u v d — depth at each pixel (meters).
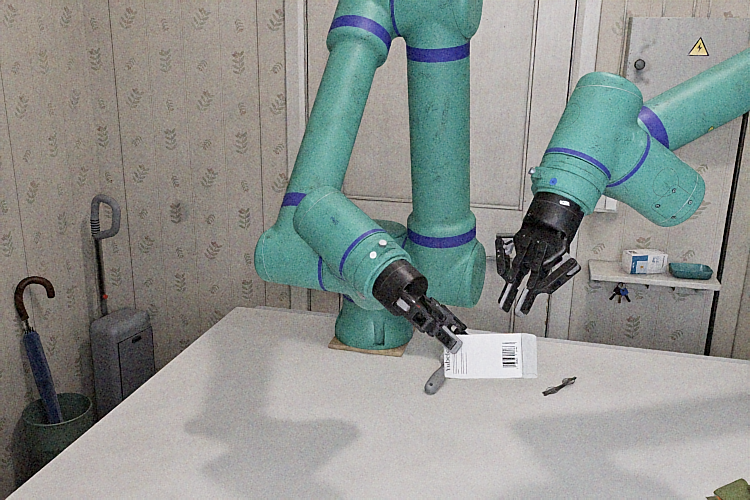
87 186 2.572
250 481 1.263
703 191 1.086
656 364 1.728
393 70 2.293
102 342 2.489
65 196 2.456
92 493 1.225
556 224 0.997
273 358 1.732
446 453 1.354
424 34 1.417
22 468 2.355
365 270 1.078
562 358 1.753
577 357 1.759
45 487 1.239
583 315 2.360
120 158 2.594
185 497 1.218
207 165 2.522
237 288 2.633
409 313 1.006
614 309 2.330
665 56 1.990
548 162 1.026
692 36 1.960
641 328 2.327
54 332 2.458
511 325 2.433
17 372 2.294
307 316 1.986
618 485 1.266
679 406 1.535
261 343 1.813
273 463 1.316
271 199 2.502
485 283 2.422
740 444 1.397
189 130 2.500
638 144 1.032
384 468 1.305
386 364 1.709
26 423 2.222
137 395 1.551
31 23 2.228
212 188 2.543
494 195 2.330
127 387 2.555
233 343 1.811
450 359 0.999
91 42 2.493
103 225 2.686
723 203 2.162
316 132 1.352
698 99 1.205
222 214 2.562
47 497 1.213
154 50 2.447
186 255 2.644
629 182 1.053
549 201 1.008
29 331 2.281
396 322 1.769
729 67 1.225
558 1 2.112
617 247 2.272
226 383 1.608
